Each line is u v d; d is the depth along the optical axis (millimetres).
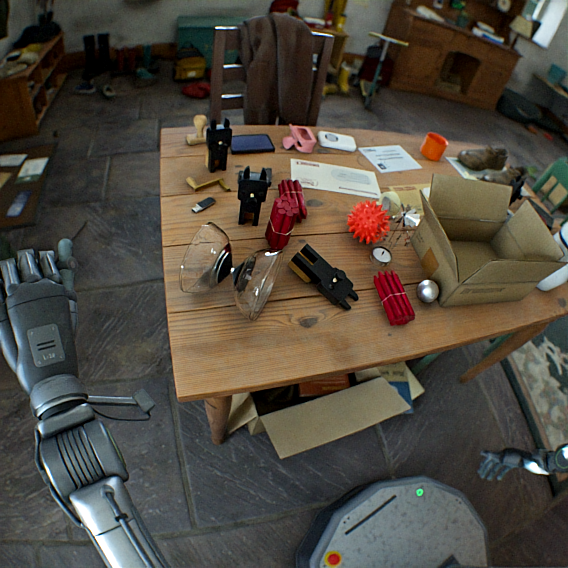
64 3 2057
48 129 2001
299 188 740
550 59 3497
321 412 993
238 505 1044
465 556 804
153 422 1149
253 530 1003
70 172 1778
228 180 774
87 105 2225
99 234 1564
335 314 620
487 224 757
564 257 668
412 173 933
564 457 618
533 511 1131
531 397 1443
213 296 598
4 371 1111
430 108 3160
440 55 2958
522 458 733
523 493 1180
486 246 808
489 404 1408
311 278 630
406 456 1227
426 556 801
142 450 1086
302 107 1160
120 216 1648
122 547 237
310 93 1128
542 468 670
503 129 3391
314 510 1071
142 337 1320
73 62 2551
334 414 985
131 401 377
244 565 930
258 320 587
